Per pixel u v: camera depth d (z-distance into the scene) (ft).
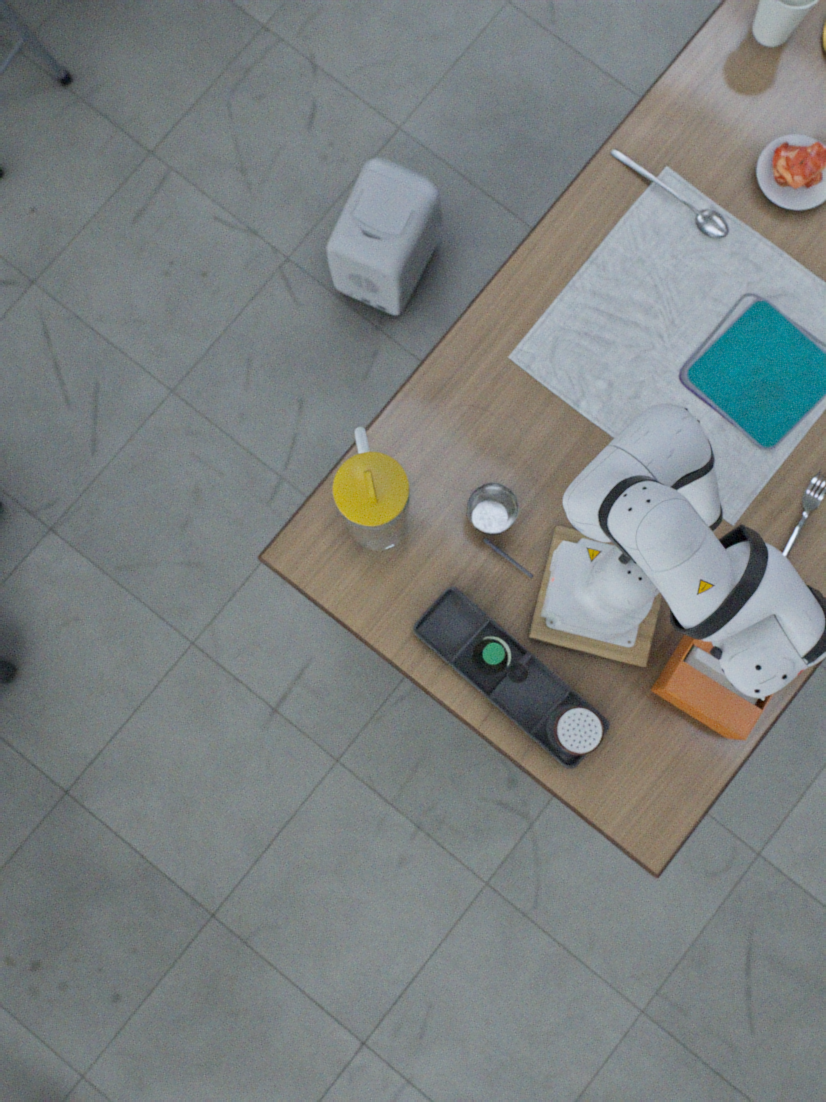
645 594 4.377
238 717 7.696
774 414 5.414
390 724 7.688
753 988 7.431
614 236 5.576
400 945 7.473
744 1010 7.411
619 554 4.394
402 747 7.664
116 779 7.636
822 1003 7.417
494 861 7.552
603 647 5.224
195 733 7.681
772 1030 7.392
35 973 7.450
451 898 7.517
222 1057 7.370
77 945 7.476
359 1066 7.361
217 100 8.373
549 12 8.476
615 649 5.222
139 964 7.457
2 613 7.805
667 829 5.151
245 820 7.594
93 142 8.324
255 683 7.731
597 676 5.255
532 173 8.286
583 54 8.425
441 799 7.612
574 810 5.167
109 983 7.440
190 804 7.610
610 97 8.374
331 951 7.467
